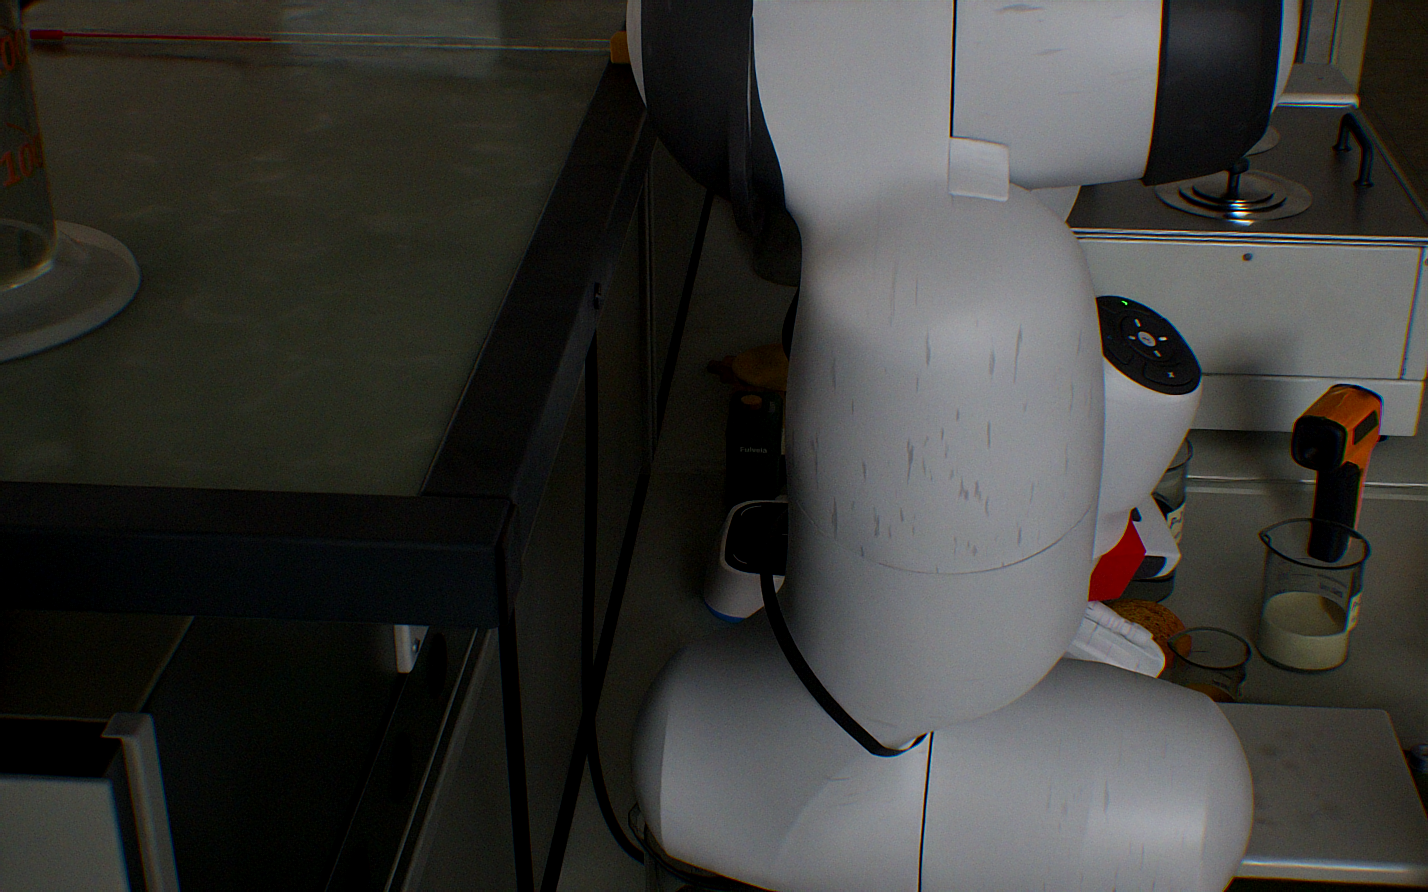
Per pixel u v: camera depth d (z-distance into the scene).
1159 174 0.651
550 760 1.285
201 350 0.604
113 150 0.766
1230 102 0.625
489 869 1.077
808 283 0.642
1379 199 1.816
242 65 0.865
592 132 0.771
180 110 0.810
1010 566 0.666
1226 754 0.792
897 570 0.668
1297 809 1.182
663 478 1.777
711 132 0.646
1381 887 1.166
